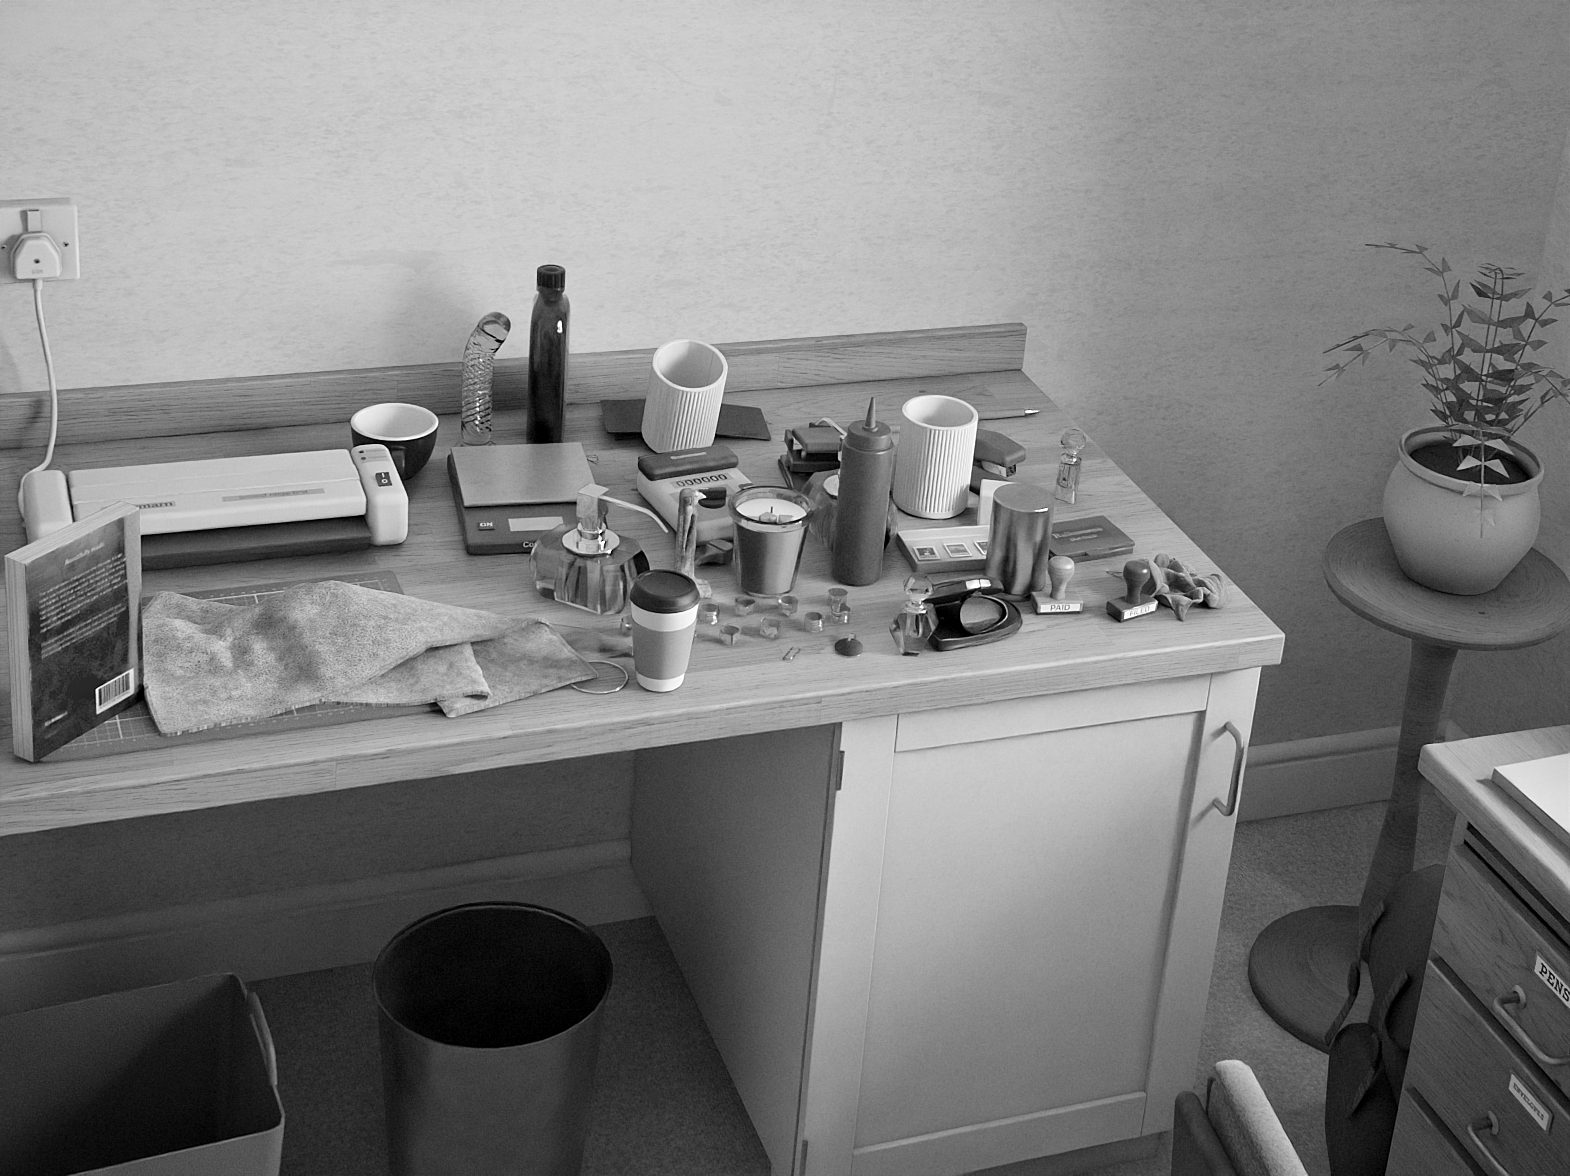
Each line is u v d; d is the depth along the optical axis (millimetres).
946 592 2529
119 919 3035
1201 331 3302
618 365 2977
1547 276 3459
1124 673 2559
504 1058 2630
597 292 2952
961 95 3030
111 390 2762
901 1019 2680
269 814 3063
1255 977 3293
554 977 2859
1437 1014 2519
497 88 2807
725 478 2756
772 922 2730
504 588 2557
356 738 2281
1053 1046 2779
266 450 2794
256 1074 2682
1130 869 2719
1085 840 2678
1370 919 2874
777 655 2484
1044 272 3174
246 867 3080
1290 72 3194
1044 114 3083
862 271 3074
